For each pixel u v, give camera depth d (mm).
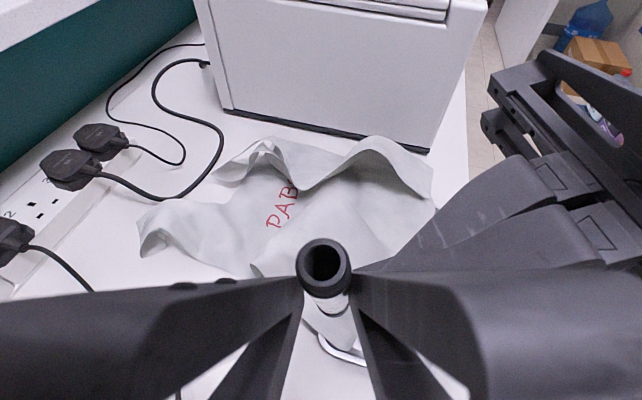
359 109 464
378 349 71
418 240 115
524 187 103
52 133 490
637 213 98
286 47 417
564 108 137
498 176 109
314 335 323
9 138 436
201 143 493
